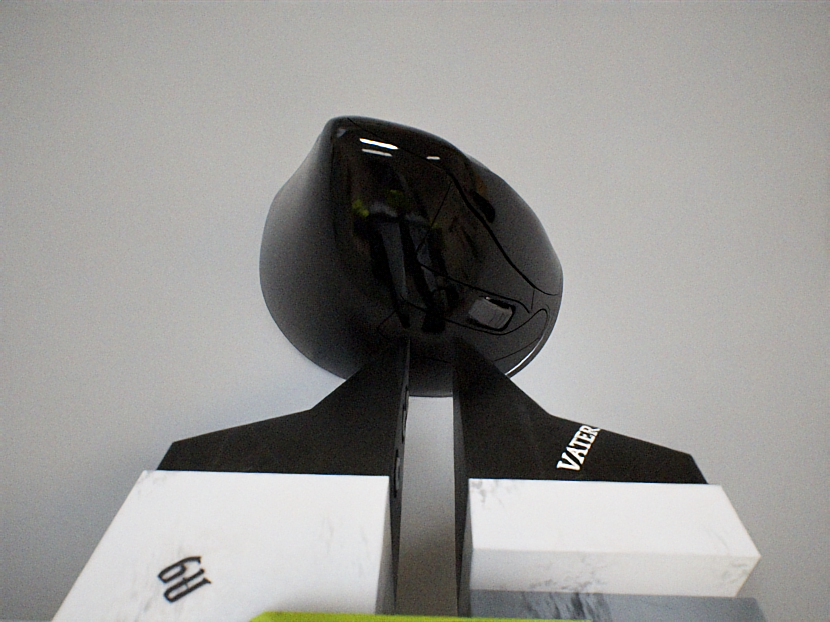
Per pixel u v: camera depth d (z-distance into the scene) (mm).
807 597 162
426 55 216
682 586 69
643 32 227
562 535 67
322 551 65
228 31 213
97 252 181
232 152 196
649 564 66
